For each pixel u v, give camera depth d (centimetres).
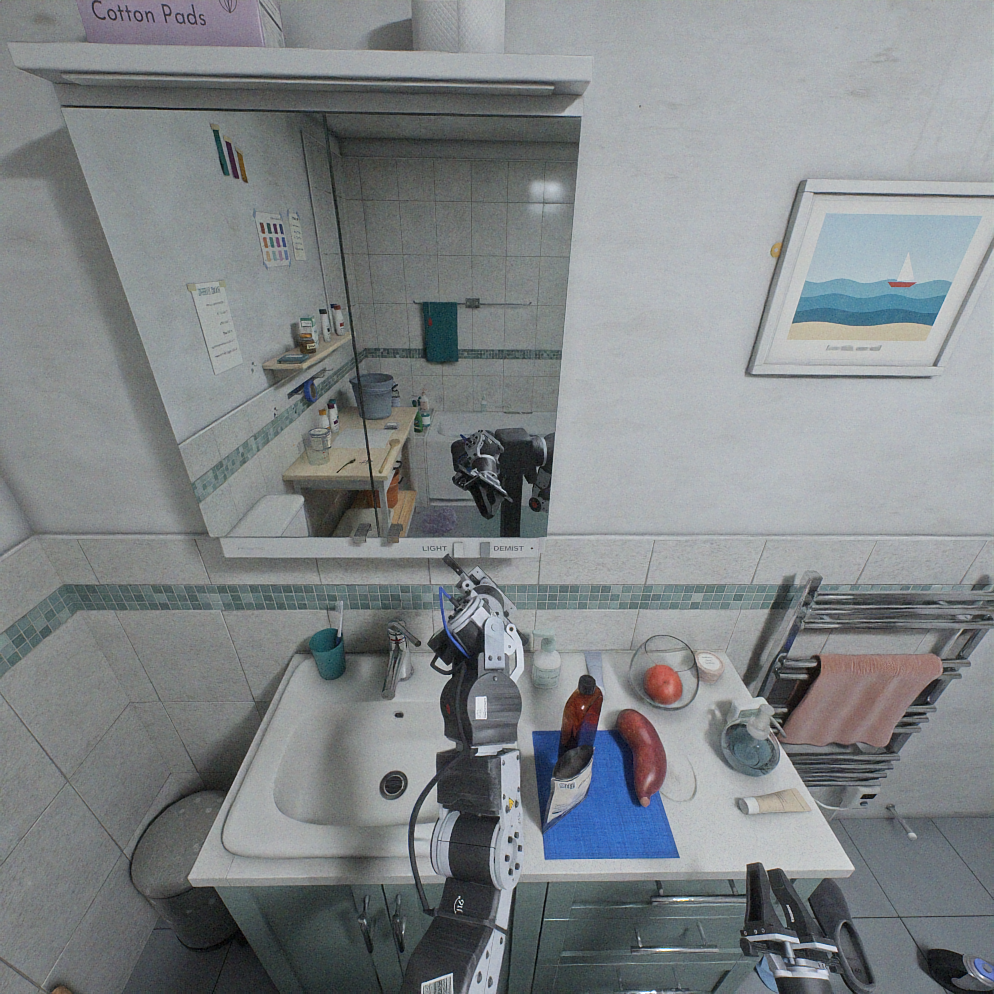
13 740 91.9
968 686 126.3
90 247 71.6
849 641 115.5
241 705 123.7
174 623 108.8
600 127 65.4
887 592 96.7
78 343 78.5
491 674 48.8
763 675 112.0
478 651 52.0
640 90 63.5
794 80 63.3
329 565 101.2
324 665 100.6
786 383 84.0
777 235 72.4
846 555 102.3
